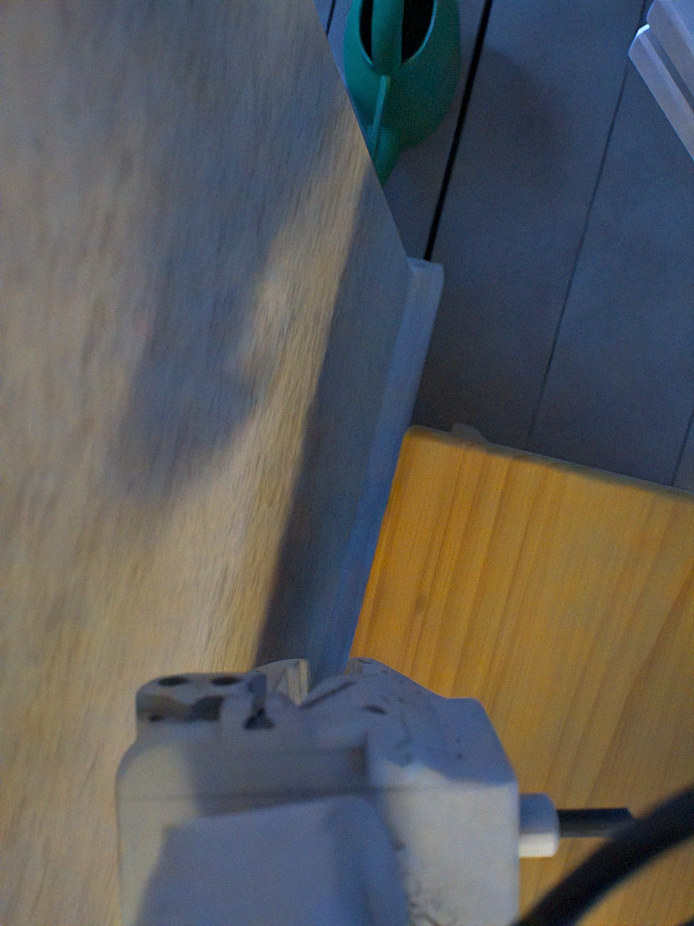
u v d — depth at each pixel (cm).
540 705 27.7
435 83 78.8
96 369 14.3
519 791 28.1
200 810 12.5
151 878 8.5
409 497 27.7
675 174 86.7
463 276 90.8
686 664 26.9
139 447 17.3
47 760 16.6
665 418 89.3
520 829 14.5
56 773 17.3
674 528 26.5
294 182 24.5
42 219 11.4
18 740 15.0
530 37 87.4
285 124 22.0
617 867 6.9
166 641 23.2
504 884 12.6
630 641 27.1
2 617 13.2
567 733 27.7
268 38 18.9
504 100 88.4
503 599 27.6
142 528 18.8
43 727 16.0
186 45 14.7
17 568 13.3
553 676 27.6
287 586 44.3
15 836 15.9
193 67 15.2
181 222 16.5
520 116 88.3
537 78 87.7
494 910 12.7
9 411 11.8
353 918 7.6
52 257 11.9
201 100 16.0
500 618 27.6
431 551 27.7
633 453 90.1
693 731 27.1
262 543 33.9
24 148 10.6
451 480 27.4
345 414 50.6
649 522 26.6
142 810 12.5
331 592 72.3
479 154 89.3
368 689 14.1
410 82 77.2
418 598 28.0
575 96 87.3
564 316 89.7
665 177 86.9
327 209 30.1
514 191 89.2
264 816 9.2
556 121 87.9
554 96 87.6
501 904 12.7
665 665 27.0
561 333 90.0
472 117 89.0
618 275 88.5
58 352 12.8
